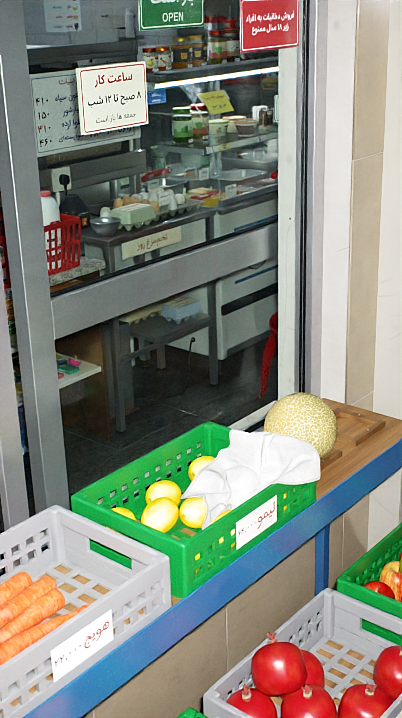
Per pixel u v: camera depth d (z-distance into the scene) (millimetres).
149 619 1373
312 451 1652
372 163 2147
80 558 1518
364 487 1809
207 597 1467
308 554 2313
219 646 2084
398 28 2062
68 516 1497
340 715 1500
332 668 1675
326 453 1809
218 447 1799
